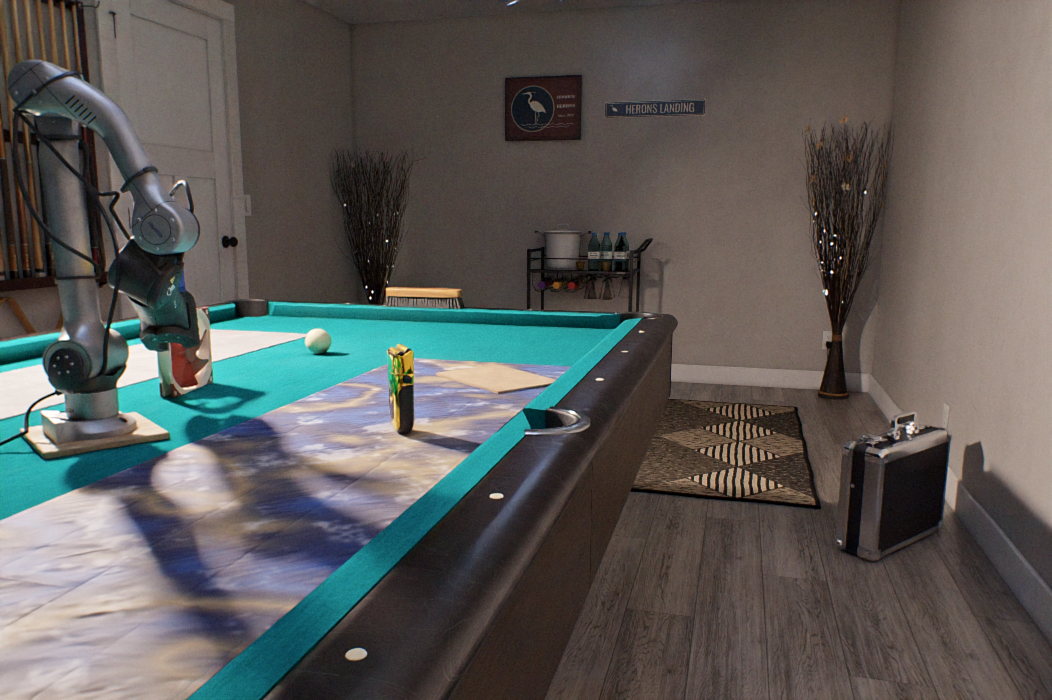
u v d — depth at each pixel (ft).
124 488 2.952
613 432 3.982
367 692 1.476
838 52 15.319
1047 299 7.127
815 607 7.198
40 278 9.840
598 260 15.946
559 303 17.555
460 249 17.953
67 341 3.400
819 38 15.366
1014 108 8.262
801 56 15.499
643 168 16.620
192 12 12.761
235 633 1.928
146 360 5.539
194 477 3.077
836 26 15.257
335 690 1.477
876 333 15.759
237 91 13.879
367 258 17.633
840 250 14.958
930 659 6.354
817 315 16.189
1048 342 7.056
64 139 3.407
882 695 5.871
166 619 1.993
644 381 5.245
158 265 3.458
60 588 2.156
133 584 2.182
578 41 16.551
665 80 16.226
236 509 2.744
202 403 4.312
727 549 8.452
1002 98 8.668
